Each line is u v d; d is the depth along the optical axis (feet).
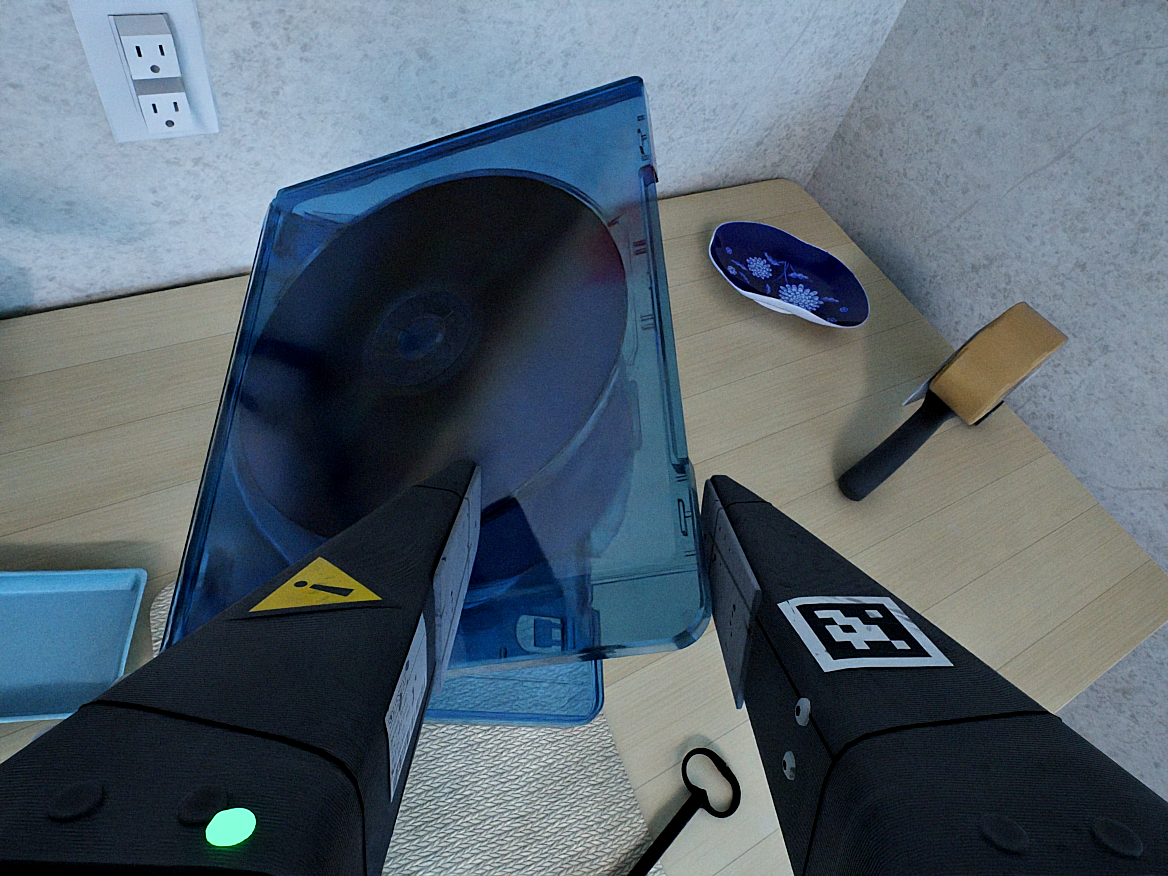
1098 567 2.216
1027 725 0.292
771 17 2.397
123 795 0.229
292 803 0.232
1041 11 2.293
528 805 1.483
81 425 1.742
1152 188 2.177
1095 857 0.233
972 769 0.266
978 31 2.471
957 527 2.180
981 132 2.559
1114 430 2.466
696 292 2.522
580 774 1.539
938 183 2.750
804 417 2.297
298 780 0.241
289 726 0.262
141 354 1.889
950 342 2.900
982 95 2.520
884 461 2.092
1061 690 1.937
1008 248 2.595
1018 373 1.907
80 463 1.688
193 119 1.731
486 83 2.065
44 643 1.447
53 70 1.529
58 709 1.385
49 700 1.392
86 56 1.531
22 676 1.405
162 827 0.219
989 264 2.672
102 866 0.208
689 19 2.239
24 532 1.574
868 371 2.489
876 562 2.039
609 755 1.574
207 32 1.615
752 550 0.434
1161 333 2.265
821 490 2.143
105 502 1.650
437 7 1.824
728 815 1.555
